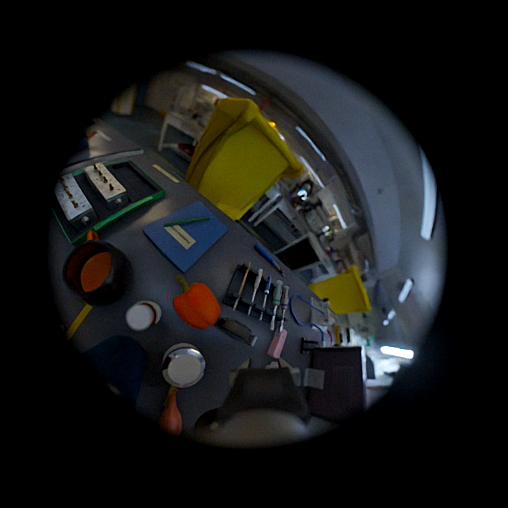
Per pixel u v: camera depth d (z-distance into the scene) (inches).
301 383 8.63
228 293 9.48
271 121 95.59
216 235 12.17
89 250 3.05
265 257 16.66
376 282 96.14
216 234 12.24
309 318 17.62
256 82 48.51
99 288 2.58
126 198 6.11
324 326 19.10
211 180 30.69
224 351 7.00
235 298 8.95
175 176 12.43
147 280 6.15
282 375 2.89
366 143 29.76
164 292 6.66
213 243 11.63
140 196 7.22
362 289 43.88
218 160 24.77
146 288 5.87
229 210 48.68
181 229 9.55
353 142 33.98
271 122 96.71
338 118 27.85
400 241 54.15
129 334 3.65
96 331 2.20
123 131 32.18
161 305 6.08
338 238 193.61
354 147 35.83
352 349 8.32
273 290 13.26
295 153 121.11
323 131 42.12
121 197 5.52
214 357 6.26
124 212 5.77
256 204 89.74
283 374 2.95
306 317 17.08
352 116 22.72
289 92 27.16
